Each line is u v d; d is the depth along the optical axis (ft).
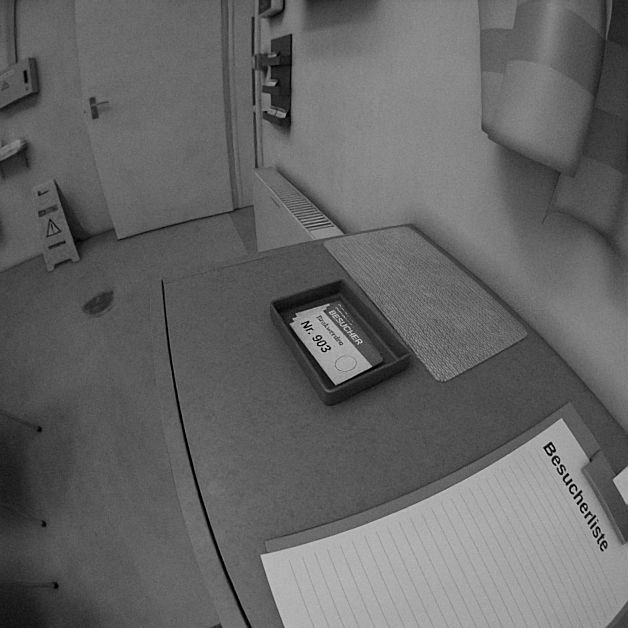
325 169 2.459
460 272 1.355
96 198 6.292
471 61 0.922
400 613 0.460
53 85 3.901
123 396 3.656
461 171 1.244
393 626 0.437
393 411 0.860
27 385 3.521
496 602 0.445
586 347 0.896
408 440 0.794
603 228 0.688
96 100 4.262
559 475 0.667
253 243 6.396
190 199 6.791
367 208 2.075
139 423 3.407
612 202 0.626
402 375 0.951
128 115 4.838
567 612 0.367
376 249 1.451
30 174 4.895
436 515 0.631
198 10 3.876
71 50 3.581
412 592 0.495
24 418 3.117
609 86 0.449
